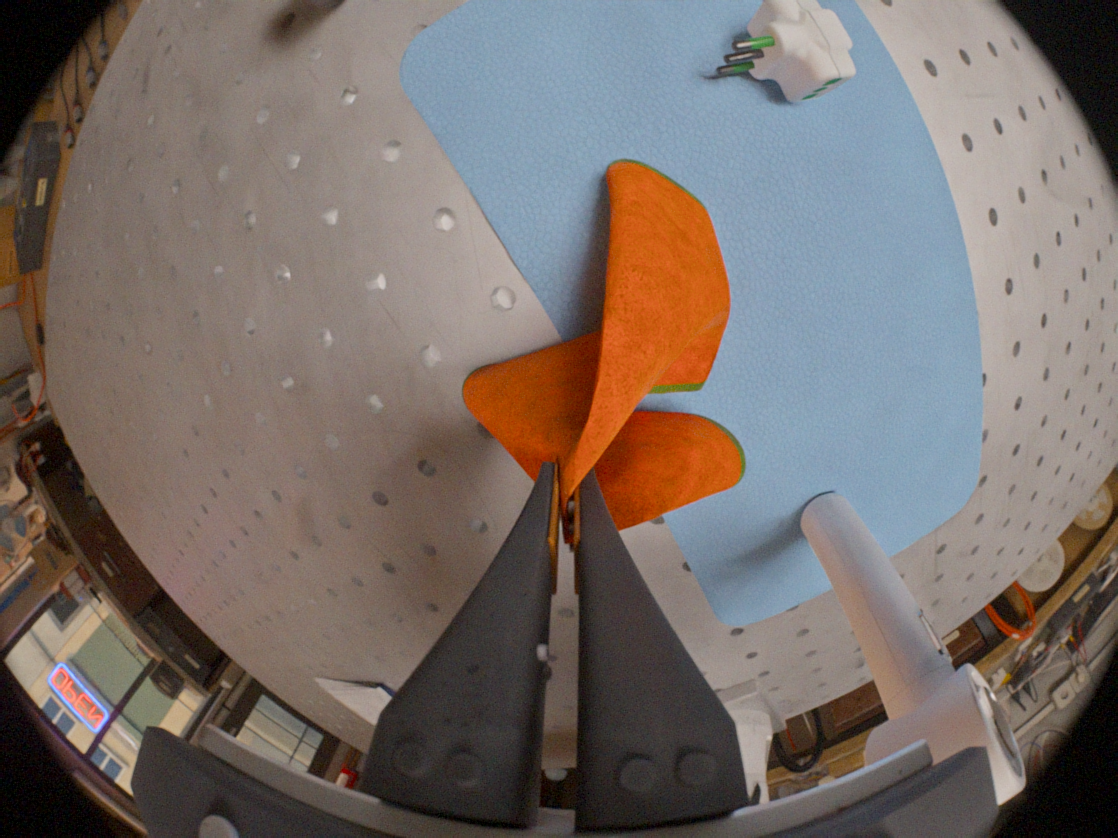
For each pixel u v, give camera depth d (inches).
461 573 10.56
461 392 8.21
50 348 10.75
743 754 10.16
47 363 11.51
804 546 8.71
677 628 10.63
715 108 5.18
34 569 32.50
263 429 9.48
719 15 4.23
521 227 6.57
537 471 4.55
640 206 4.72
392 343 7.94
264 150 6.22
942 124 4.03
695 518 8.66
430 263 7.15
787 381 7.09
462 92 5.54
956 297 5.54
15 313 13.83
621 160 5.25
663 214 4.88
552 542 2.96
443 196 6.58
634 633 1.99
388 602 11.82
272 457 9.87
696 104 5.21
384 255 7.16
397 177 6.46
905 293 5.86
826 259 5.98
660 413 6.69
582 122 5.64
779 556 8.91
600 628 2.05
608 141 5.74
